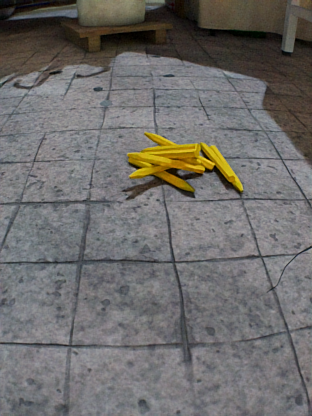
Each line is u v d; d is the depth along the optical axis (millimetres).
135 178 446
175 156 463
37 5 2964
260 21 1263
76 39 1152
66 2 2914
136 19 1111
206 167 503
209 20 1256
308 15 910
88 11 1054
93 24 1083
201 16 1248
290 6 1015
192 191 458
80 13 1087
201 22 1264
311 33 1295
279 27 1280
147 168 456
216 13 1239
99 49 1068
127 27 1062
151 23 1126
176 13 1926
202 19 1252
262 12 1234
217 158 505
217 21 1263
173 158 471
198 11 1251
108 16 1055
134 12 1083
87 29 1042
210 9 1223
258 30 1291
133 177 440
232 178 468
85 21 1091
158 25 1107
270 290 337
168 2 2075
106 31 1037
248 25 1269
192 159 448
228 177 466
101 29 1030
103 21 1068
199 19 1265
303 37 1310
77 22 1194
